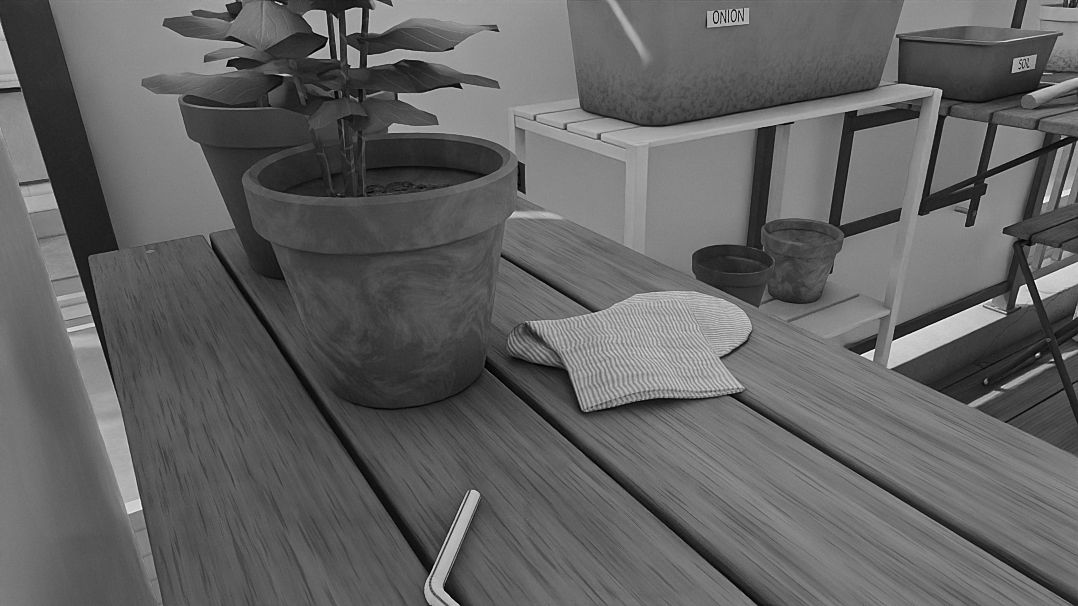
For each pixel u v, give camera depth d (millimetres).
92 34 690
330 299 343
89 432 671
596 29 796
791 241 1055
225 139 470
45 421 424
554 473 329
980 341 1845
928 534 290
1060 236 1539
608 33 781
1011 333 1925
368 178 423
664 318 438
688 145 1135
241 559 286
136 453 350
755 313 469
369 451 347
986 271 1794
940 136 1371
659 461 335
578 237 602
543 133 857
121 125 728
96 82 705
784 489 316
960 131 1521
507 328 458
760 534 292
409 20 326
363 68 337
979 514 300
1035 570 274
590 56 820
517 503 312
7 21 641
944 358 1773
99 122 718
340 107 317
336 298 341
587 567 279
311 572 279
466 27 333
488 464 336
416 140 421
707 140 1153
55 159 695
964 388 1760
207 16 501
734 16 769
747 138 1198
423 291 341
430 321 352
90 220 728
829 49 875
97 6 685
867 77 938
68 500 424
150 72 726
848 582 269
